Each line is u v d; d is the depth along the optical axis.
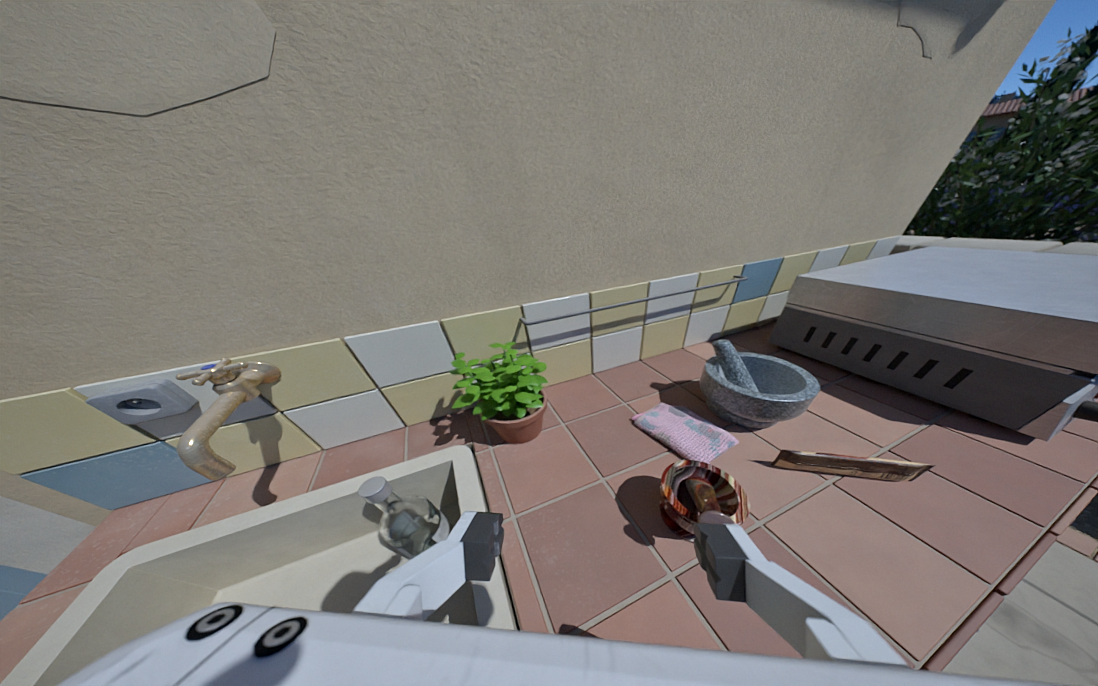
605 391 0.685
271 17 0.277
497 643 0.057
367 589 0.464
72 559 0.408
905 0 0.514
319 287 0.418
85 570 0.393
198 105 0.289
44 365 0.353
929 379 0.551
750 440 0.521
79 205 0.296
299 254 0.388
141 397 0.381
